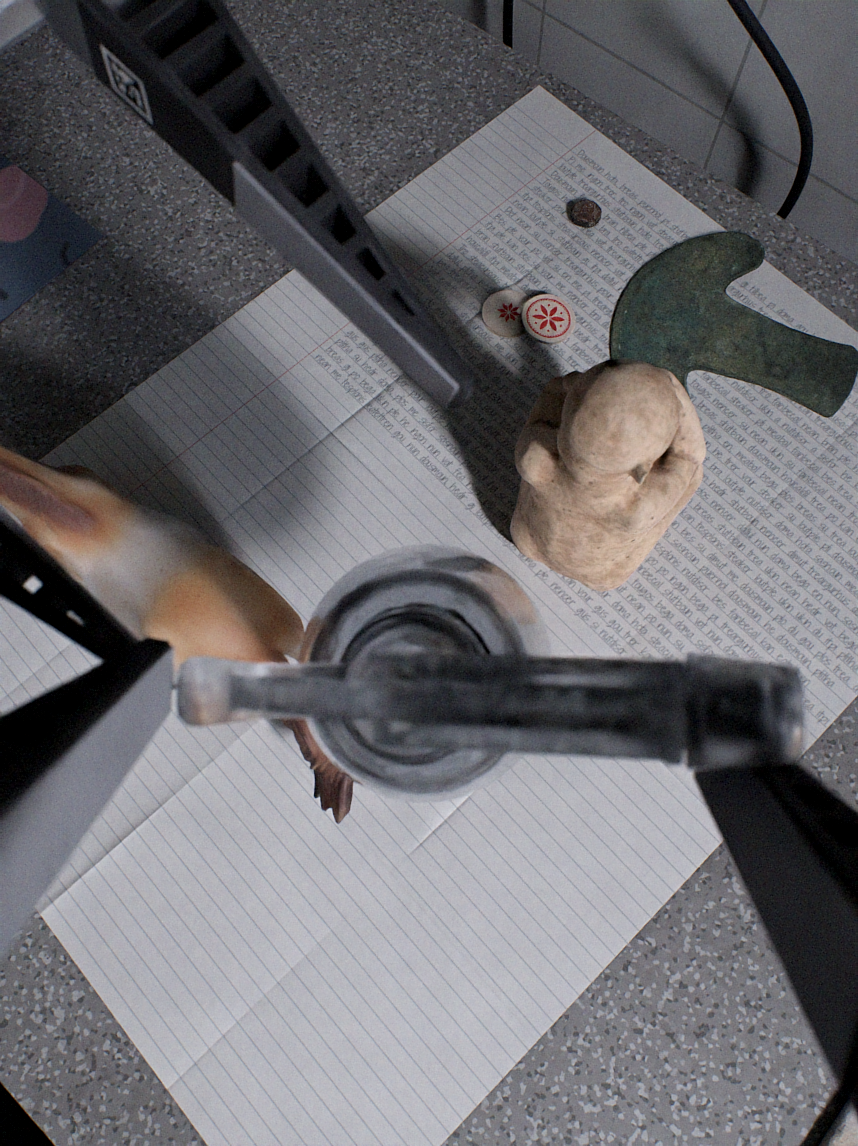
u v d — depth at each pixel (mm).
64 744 109
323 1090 390
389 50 592
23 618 463
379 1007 400
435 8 604
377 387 506
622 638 456
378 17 602
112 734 123
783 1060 392
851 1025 92
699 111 588
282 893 417
